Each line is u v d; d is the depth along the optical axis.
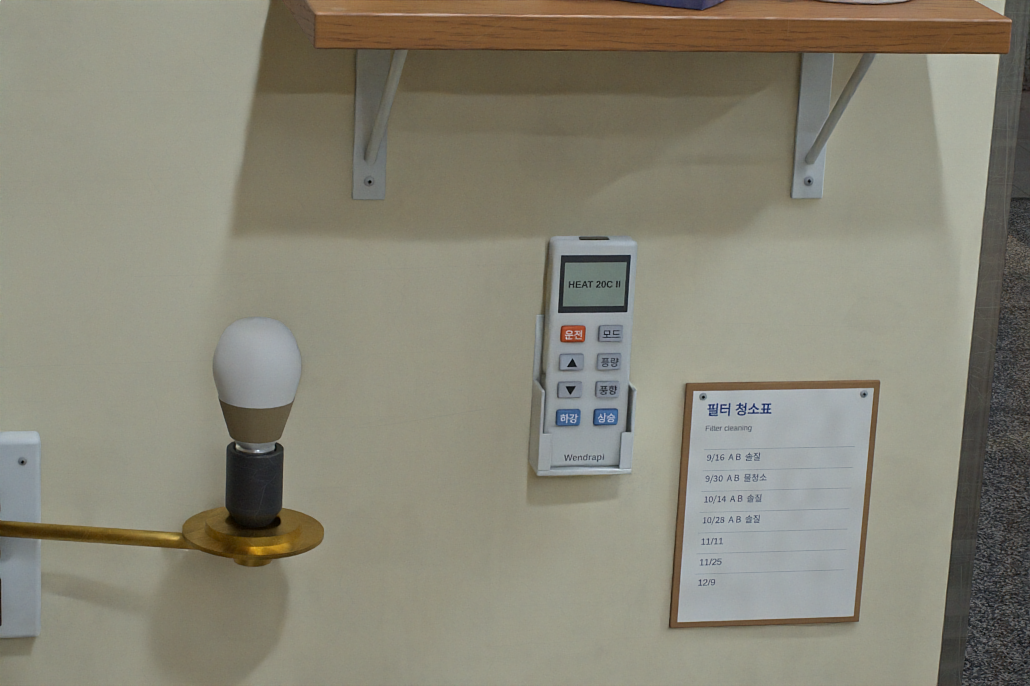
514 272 1.949
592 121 1.928
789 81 1.948
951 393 2.040
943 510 2.067
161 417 1.930
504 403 1.975
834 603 2.066
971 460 2.115
